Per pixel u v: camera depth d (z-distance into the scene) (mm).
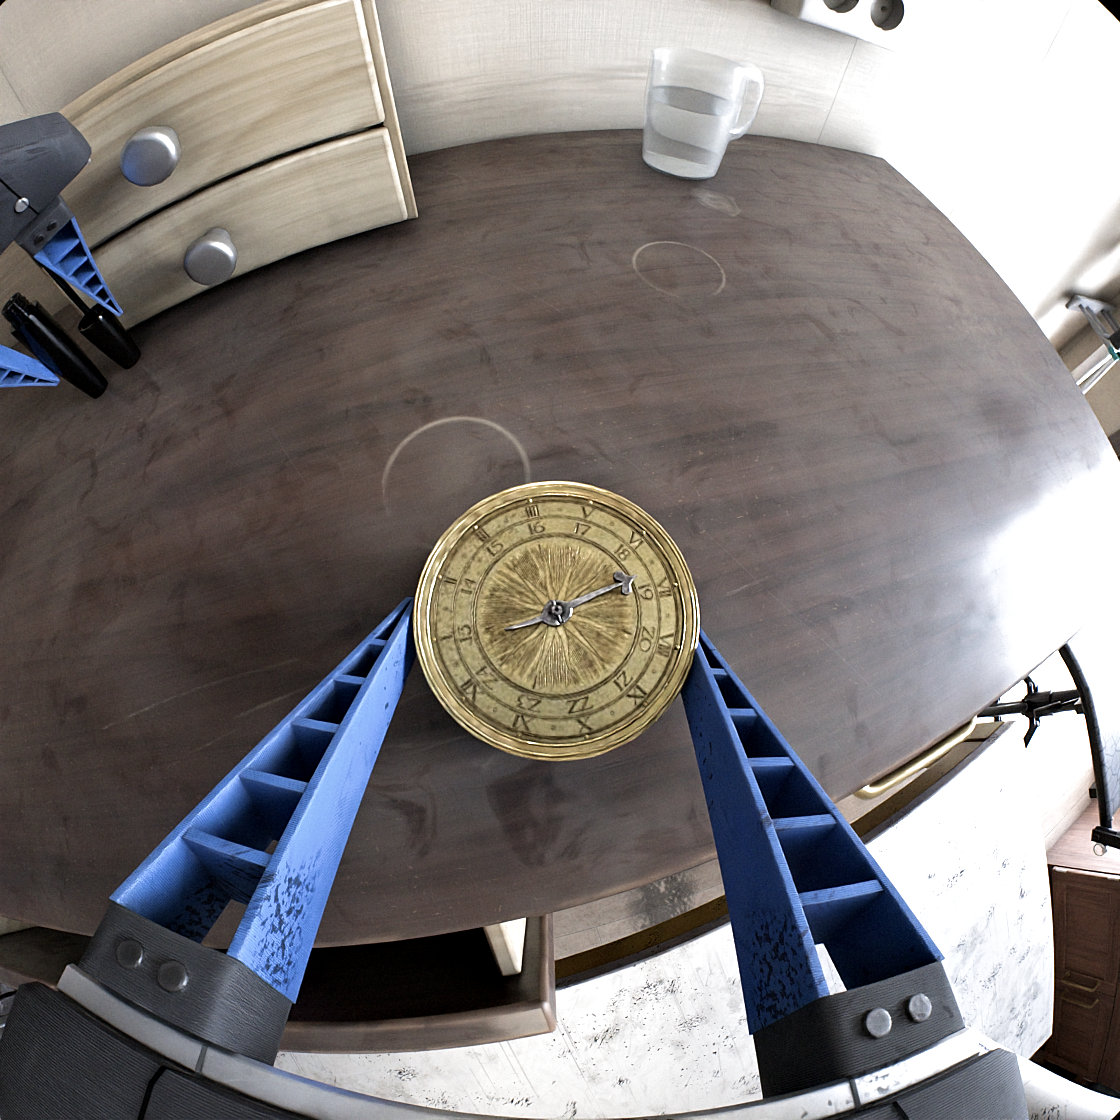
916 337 219
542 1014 136
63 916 115
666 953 263
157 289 197
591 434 190
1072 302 547
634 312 212
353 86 142
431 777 150
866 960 53
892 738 153
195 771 146
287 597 168
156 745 147
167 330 216
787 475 186
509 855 142
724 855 79
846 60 220
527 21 193
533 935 203
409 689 159
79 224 133
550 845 143
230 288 225
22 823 127
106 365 211
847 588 171
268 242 207
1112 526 186
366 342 206
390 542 175
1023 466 195
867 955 53
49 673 153
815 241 243
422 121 254
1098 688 448
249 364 204
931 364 213
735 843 76
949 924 253
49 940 165
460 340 205
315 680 158
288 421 192
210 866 56
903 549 177
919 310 228
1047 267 486
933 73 210
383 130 172
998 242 440
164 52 88
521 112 266
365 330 208
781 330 213
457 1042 131
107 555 172
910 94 241
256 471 184
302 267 227
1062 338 745
